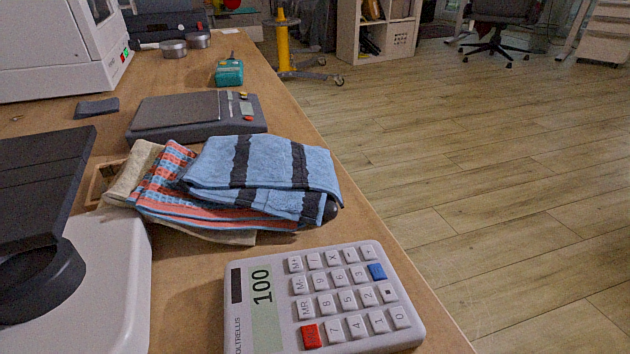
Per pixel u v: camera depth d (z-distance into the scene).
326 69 3.239
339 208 0.360
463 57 3.510
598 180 1.628
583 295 1.094
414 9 3.311
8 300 0.195
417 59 3.477
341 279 0.262
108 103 0.615
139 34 1.007
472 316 1.038
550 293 1.102
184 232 0.325
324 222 0.342
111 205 0.322
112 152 0.472
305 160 0.375
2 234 0.147
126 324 0.205
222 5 3.910
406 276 0.284
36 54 0.590
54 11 0.564
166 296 0.271
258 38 3.811
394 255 0.304
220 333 0.244
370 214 0.351
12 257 0.226
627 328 0.997
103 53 0.641
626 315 1.032
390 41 3.339
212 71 0.788
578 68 3.125
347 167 1.766
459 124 2.174
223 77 0.677
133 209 0.299
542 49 3.682
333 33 3.576
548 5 4.019
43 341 0.196
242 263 0.275
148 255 0.284
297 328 0.229
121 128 0.537
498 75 2.995
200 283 0.281
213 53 0.931
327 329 0.226
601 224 1.371
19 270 0.216
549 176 1.664
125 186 0.315
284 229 0.323
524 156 1.827
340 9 3.261
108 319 0.207
